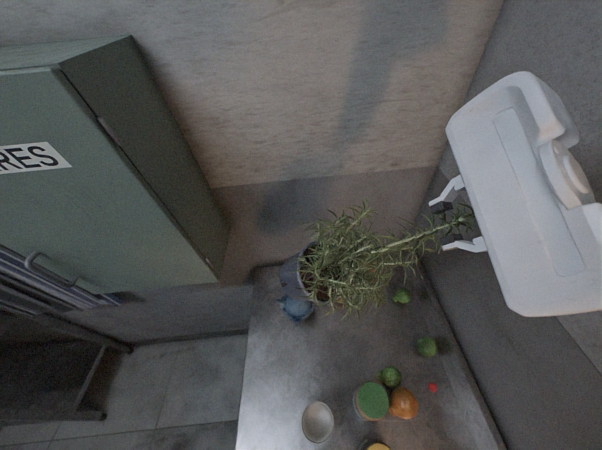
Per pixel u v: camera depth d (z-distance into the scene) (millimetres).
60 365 1305
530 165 177
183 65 430
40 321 1071
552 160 155
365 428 594
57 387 1232
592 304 149
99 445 1257
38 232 441
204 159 578
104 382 1458
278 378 679
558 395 372
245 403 643
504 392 486
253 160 592
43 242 462
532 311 176
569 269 160
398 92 498
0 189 364
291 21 396
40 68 258
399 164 639
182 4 370
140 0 363
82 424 1323
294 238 847
